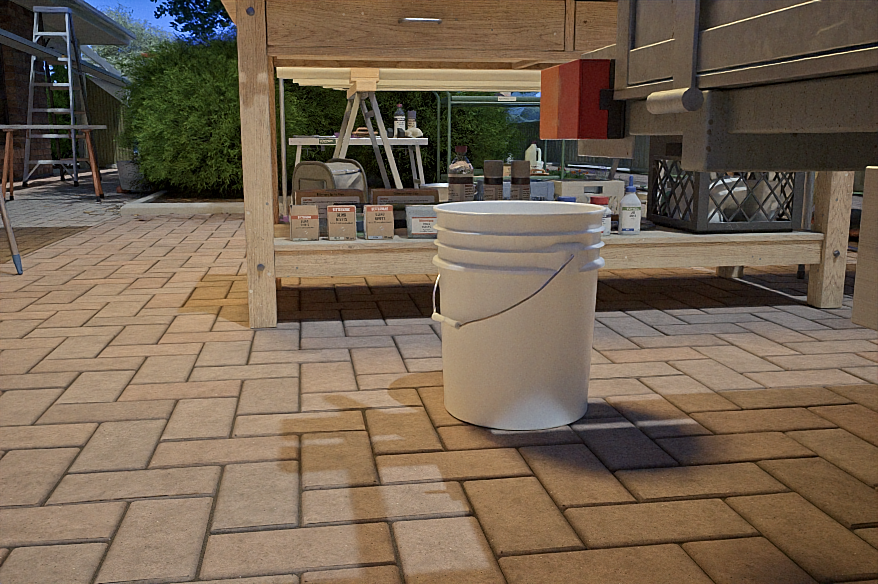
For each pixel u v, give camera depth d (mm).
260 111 2074
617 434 1388
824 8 580
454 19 2115
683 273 3075
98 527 1054
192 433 1392
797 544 1009
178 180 6438
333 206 2214
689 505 1117
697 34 763
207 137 6317
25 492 1159
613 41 2190
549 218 1324
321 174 3531
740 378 1712
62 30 13187
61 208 6070
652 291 2704
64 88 9690
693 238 2329
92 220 5135
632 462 1266
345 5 2067
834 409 1516
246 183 2101
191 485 1183
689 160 789
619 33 950
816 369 1791
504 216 1318
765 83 692
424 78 3899
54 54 8956
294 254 2168
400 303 2507
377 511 1100
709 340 2039
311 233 2217
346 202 2568
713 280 2915
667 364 1824
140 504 1122
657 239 2313
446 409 1501
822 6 583
